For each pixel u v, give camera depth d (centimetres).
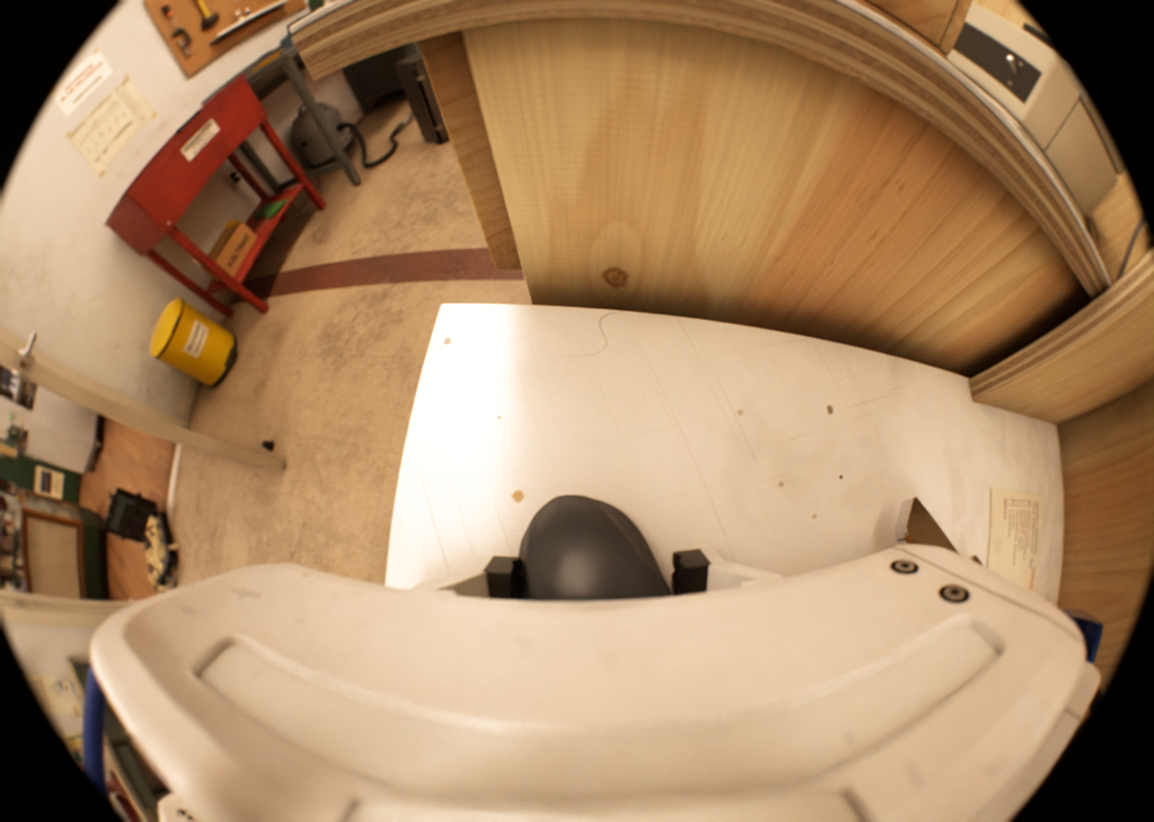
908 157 5.6
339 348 106.4
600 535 10.3
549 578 9.7
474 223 119.5
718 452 14.1
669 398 14.9
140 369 72.1
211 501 91.2
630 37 5.4
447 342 16.4
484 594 10.0
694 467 13.9
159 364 83.5
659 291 16.6
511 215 12.7
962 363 14.7
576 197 11.5
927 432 13.3
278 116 107.4
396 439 94.9
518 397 15.3
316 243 127.4
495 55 6.1
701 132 8.0
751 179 9.2
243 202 112.4
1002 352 11.4
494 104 7.8
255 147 103.4
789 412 14.4
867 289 12.4
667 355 15.5
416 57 96.3
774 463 13.7
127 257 51.8
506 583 10.2
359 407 98.8
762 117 6.8
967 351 13.3
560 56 6.2
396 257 117.4
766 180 9.1
